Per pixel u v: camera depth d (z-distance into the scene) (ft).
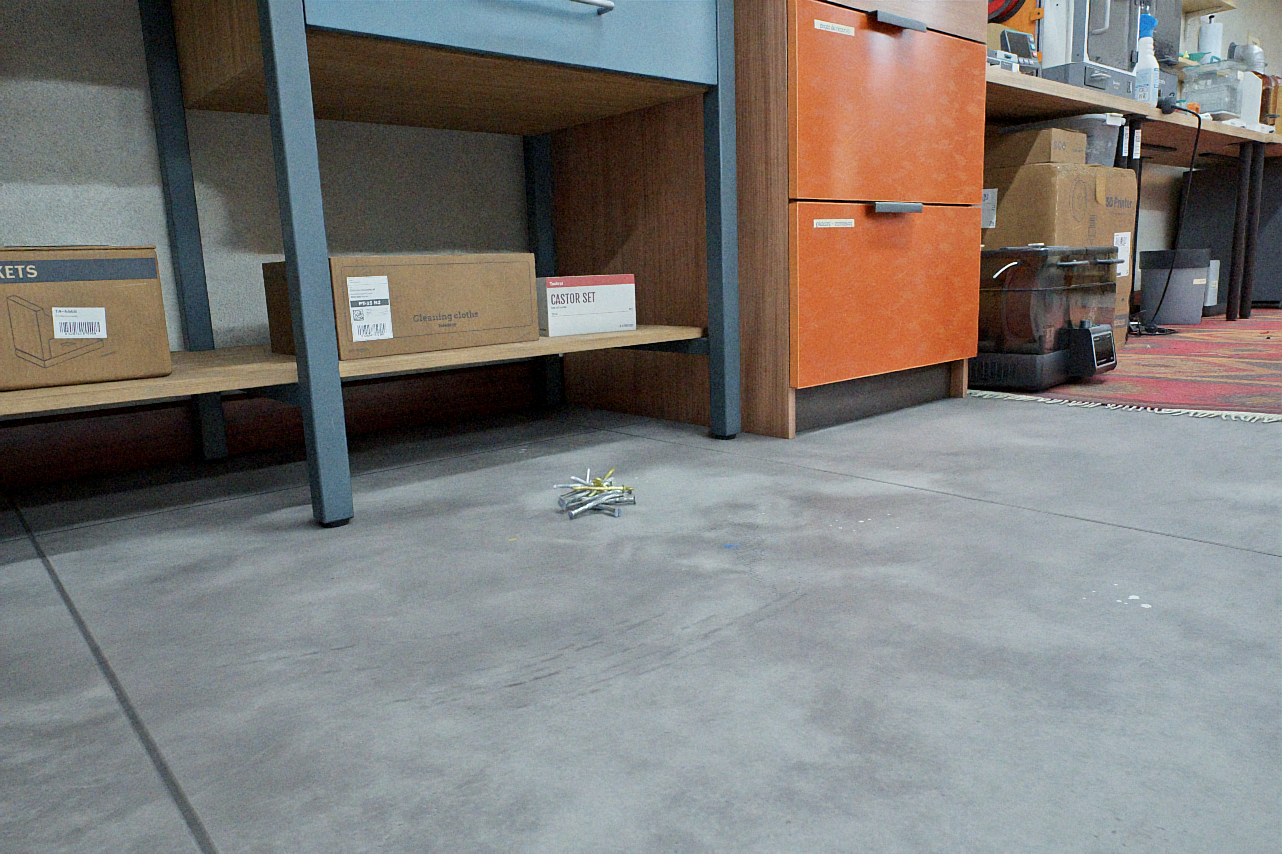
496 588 2.814
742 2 4.806
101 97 4.605
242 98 4.456
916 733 1.858
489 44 3.780
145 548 3.396
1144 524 3.208
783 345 4.940
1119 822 1.543
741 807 1.628
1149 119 8.782
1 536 3.643
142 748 1.920
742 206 5.023
